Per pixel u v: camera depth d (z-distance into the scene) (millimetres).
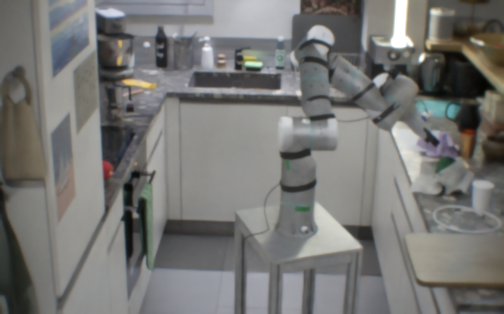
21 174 2119
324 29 2912
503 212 2777
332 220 2939
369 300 4004
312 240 2783
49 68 2145
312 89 2778
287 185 2764
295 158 2712
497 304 2260
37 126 2144
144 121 3837
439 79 4280
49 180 2201
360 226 4617
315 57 2838
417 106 4119
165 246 4554
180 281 4176
